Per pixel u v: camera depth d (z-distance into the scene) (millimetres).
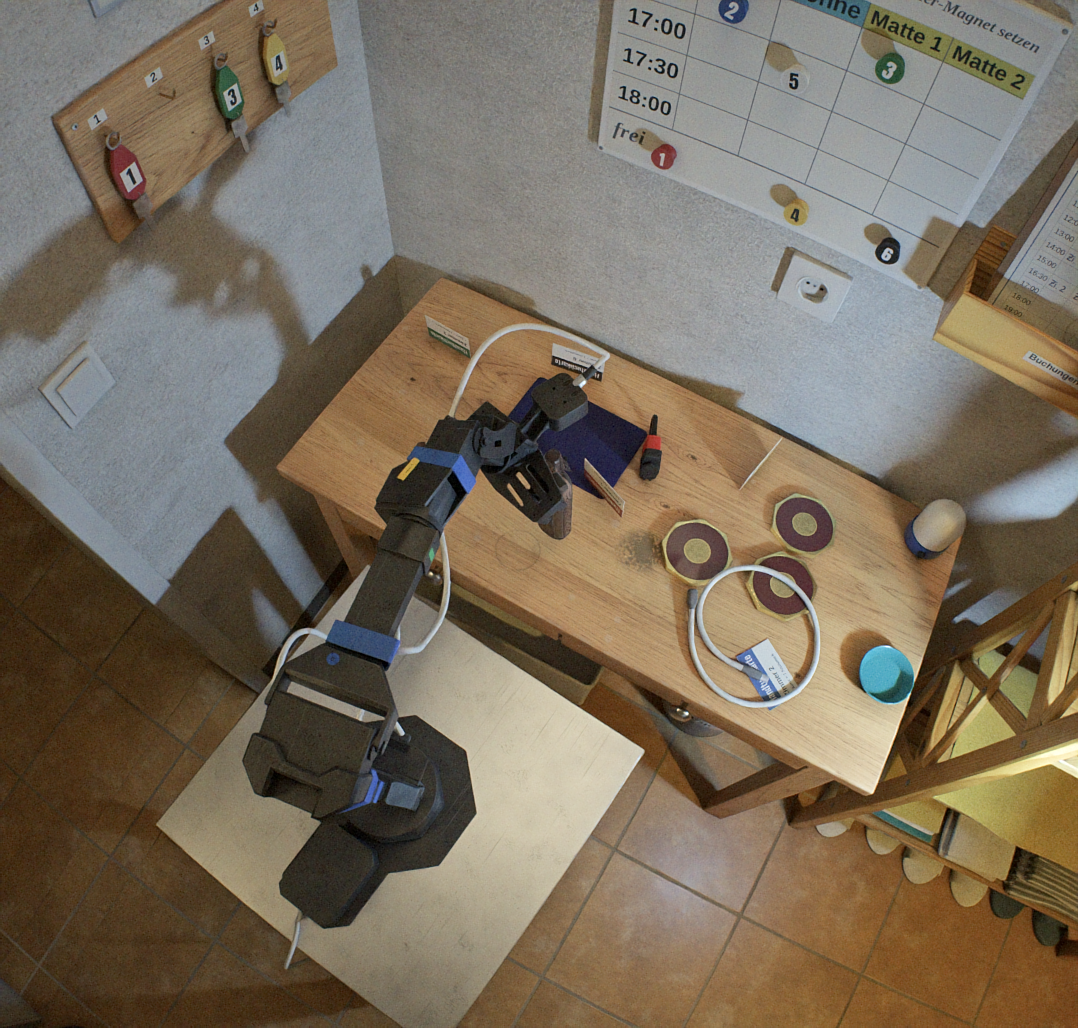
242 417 1179
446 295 1278
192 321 966
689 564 1064
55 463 854
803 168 796
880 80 649
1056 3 519
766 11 666
